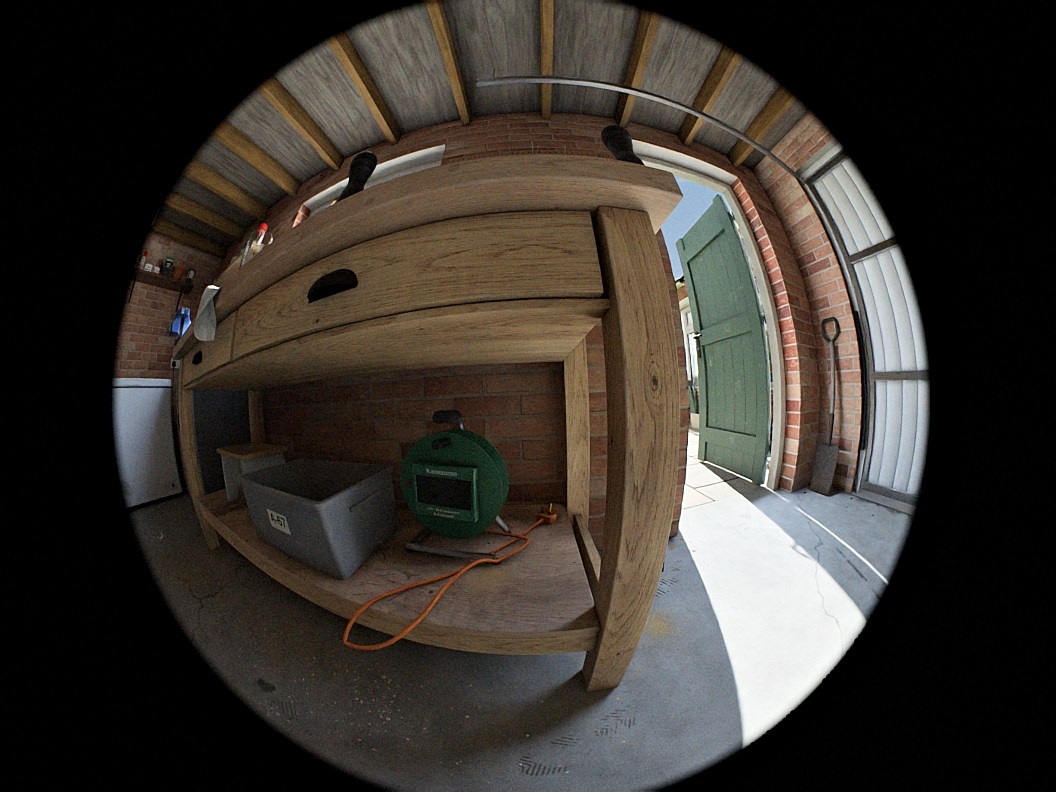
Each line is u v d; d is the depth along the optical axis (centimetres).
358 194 20.9
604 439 82.1
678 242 167.3
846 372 52.0
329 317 27.0
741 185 75.4
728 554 58.8
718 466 152.9
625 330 24.5
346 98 35.8
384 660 30.9
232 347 29.1
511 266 25.9
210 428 54.8
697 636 32.0
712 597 43.0
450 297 26.3
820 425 75.2
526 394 83.2
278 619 27.2
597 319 31.6
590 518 83.0
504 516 69.9
